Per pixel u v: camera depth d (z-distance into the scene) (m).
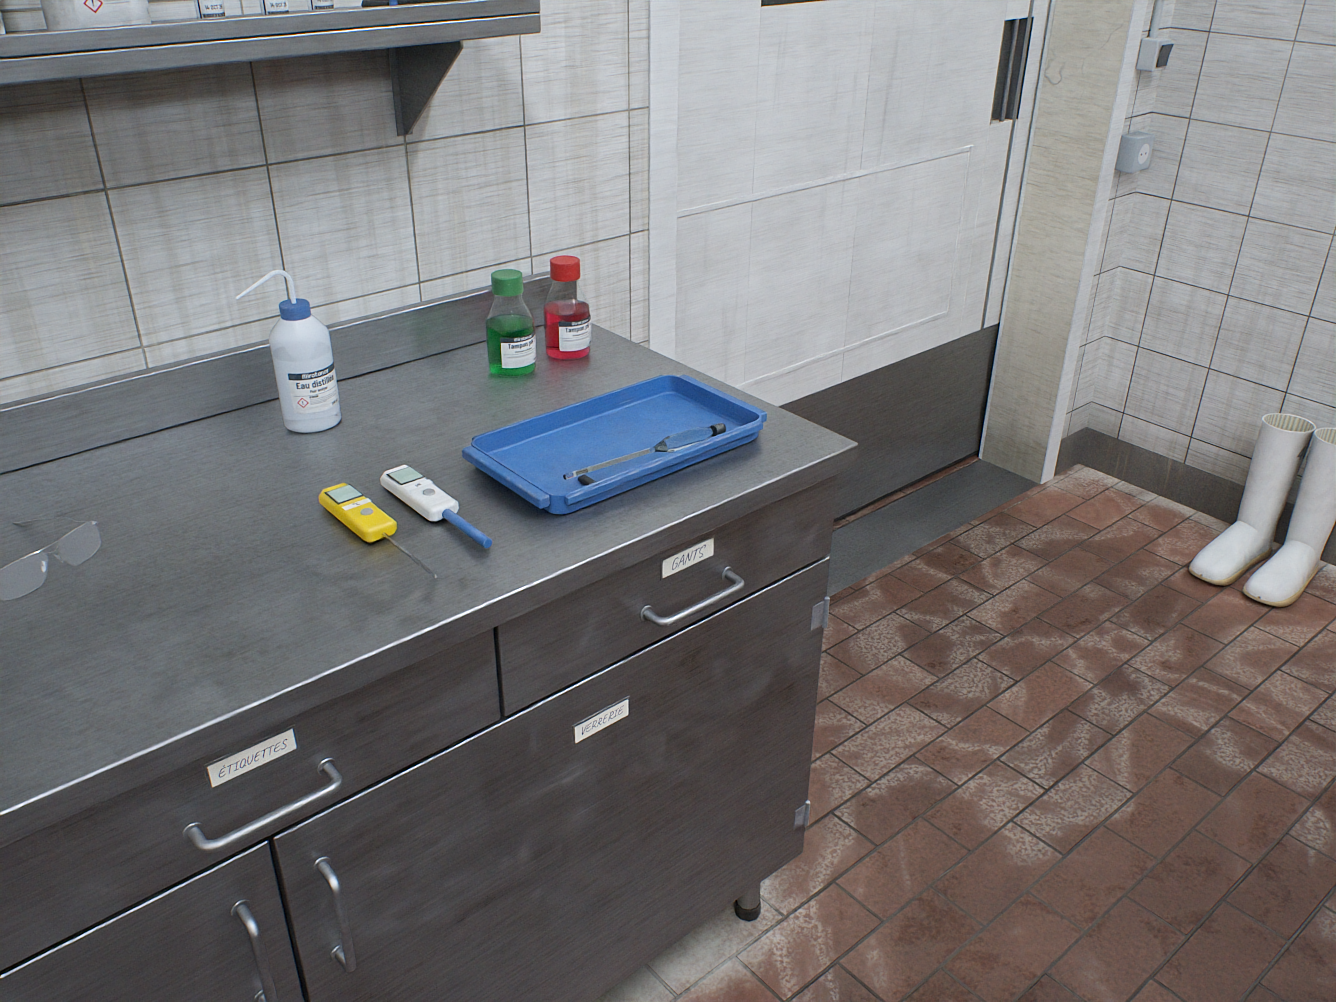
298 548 1.224
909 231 2.778
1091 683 2.471
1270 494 2.793
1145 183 2.954
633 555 1.255
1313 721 2.368
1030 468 3.268
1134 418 3.190
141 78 1.335
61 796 0.912
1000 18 2.696
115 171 1.355
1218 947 1.872
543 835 1.371
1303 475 2.744
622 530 1.263
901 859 2.031
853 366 2.837
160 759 0.959
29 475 1.362
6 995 0.971
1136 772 2.230
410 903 1.262
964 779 2.209
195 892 1.061
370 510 1.248
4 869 0.926
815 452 1.434
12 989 0.973
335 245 1.573
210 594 1.147
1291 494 2.921
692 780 1.538
